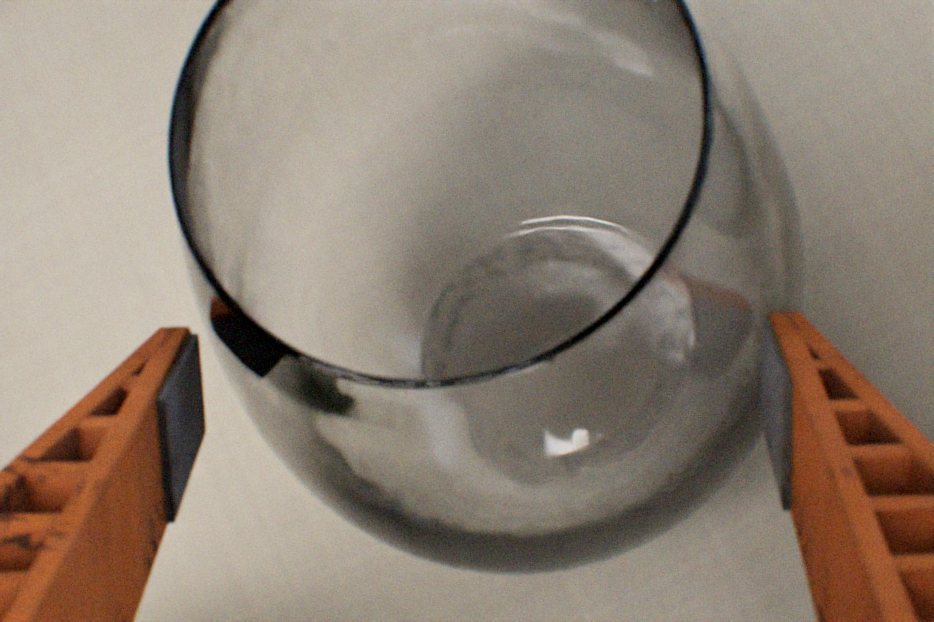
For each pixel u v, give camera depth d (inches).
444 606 13.46
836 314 13.57
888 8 14.10
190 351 10.47
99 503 8.45
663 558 13.31
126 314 14.39
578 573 13.37
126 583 8.92
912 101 13.89
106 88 14.91
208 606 13.71
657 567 13.30
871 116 13.91
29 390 14.35
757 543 13.24
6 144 14.92
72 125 14.87
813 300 13.62
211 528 13.86
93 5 15.12
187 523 13.90
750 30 14.22
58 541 8.01
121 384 9.88
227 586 13.73
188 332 10.68
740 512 13.31
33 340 14.45
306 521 13.77
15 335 14.49
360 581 13.59
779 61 14.13
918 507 8.08
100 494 8.50
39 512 8.81
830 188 13.82
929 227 13.63
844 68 14.03
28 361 14.41
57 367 14.36
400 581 13.55
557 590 13.36
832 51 14.08
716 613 13.16
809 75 14.06
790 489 9.78
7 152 14.90
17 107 14.99
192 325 14.29
